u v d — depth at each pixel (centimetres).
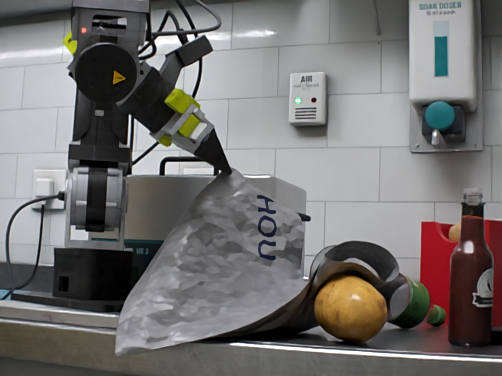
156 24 154.0
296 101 138.5
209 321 77.1
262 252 87.3
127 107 82.7
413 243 131.0
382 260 85.7
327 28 141.0
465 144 129.2
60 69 161.2
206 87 148.4
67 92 159.9
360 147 136.3
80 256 93.8
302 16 143.0
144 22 77.2
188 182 109.1
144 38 77.7
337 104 138.7
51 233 157.3
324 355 72.6
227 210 86.4
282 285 86.9
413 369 69.5
